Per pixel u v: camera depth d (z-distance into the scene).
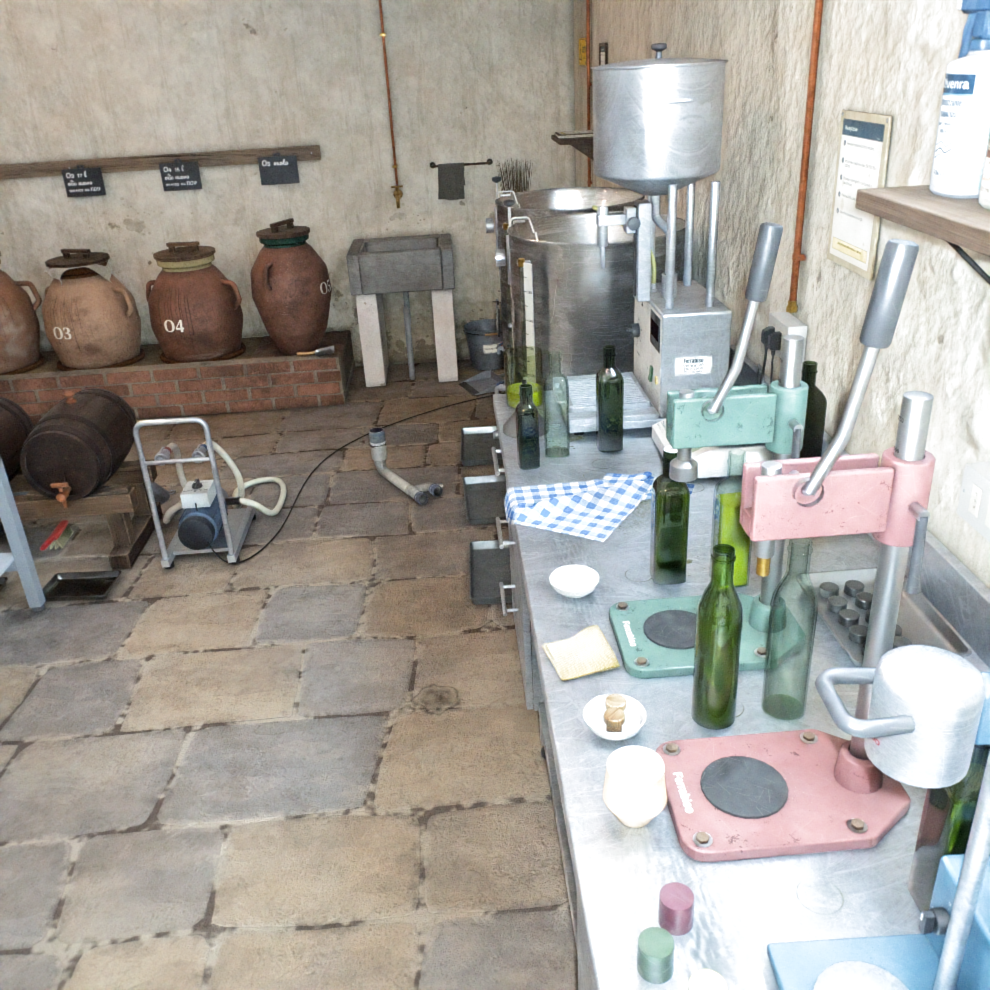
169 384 5.168
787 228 2.162
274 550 3.756
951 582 1.492
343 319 5.825
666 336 2.213
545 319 2.784
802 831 1.111
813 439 2.034
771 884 1.065
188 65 5.151
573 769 1.252
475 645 3.085
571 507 1.950
